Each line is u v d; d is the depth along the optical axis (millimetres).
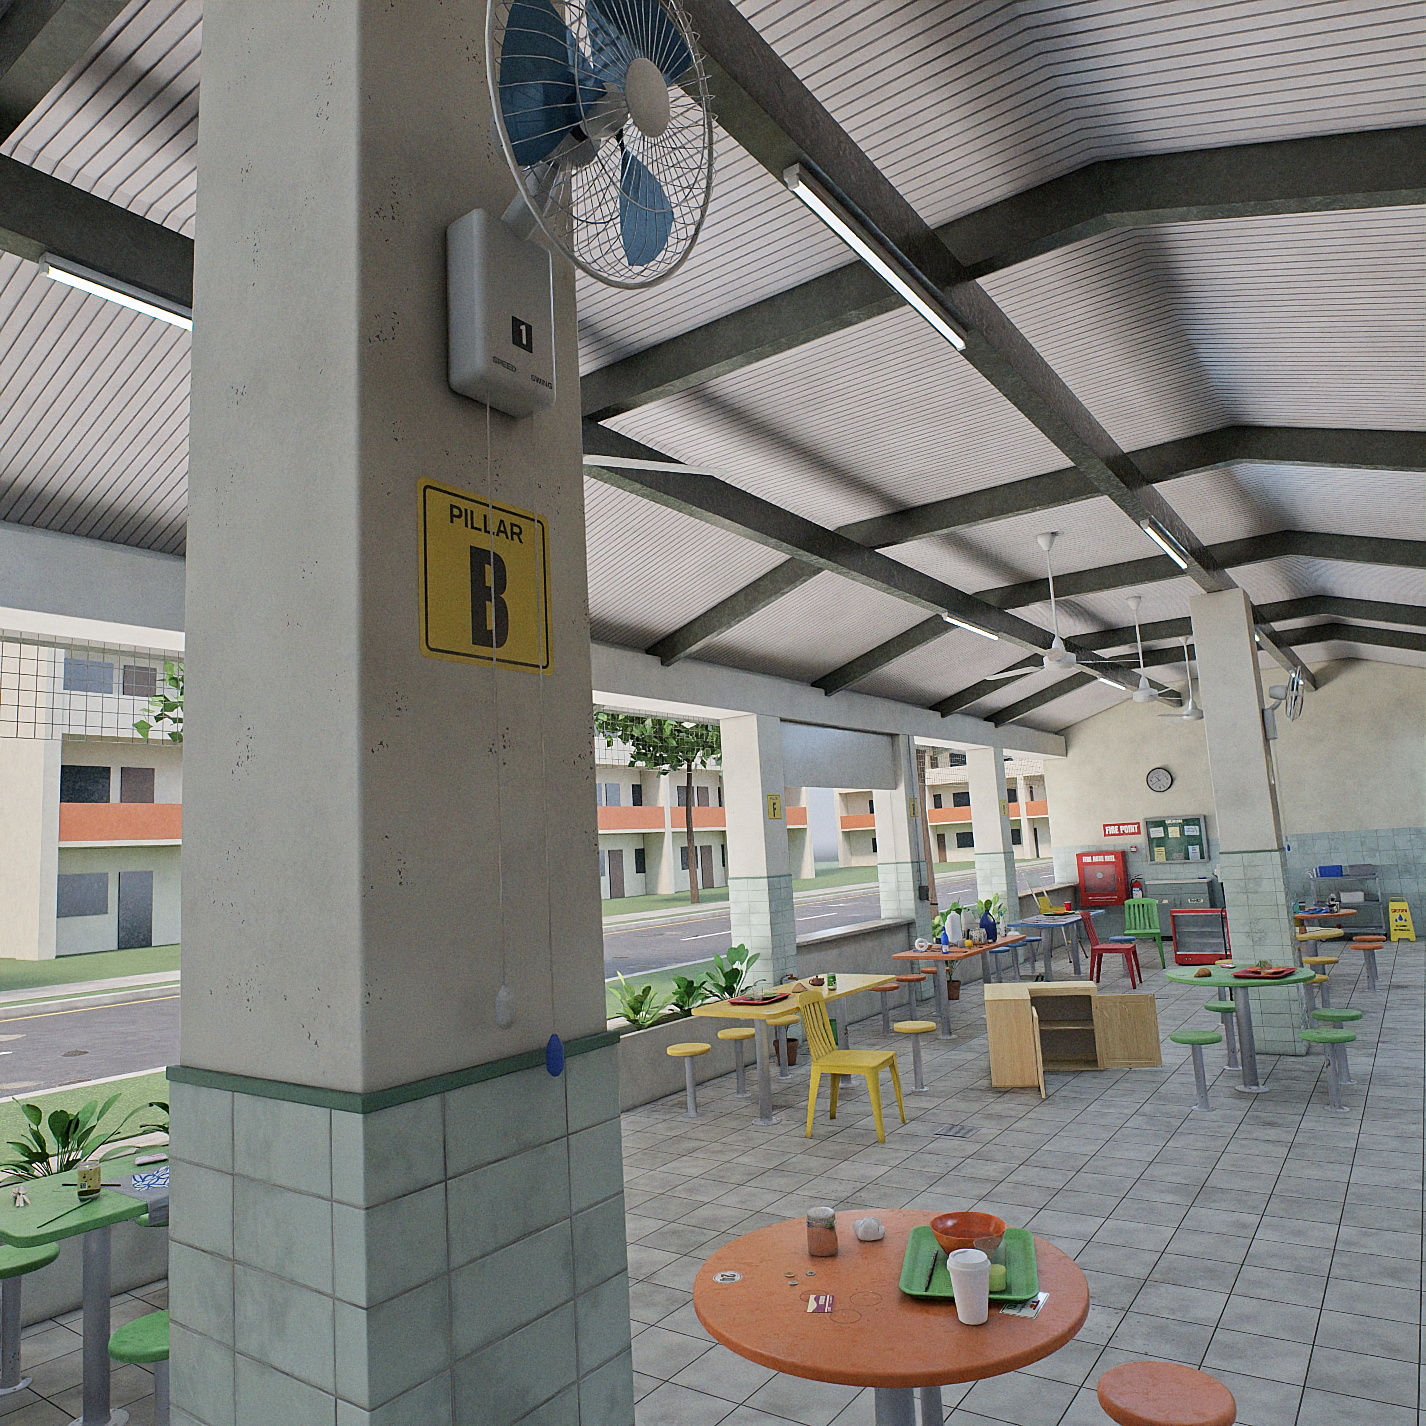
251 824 1252
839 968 9866
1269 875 7604
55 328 3629
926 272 3287
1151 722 15997
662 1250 4496
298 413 1268
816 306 3986
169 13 2581
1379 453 5293
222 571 1343
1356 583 9324
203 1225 1231
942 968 9021
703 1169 5629
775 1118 6580
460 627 1279
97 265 2938
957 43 2841
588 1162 1327
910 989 9760
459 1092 1174
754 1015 6261
